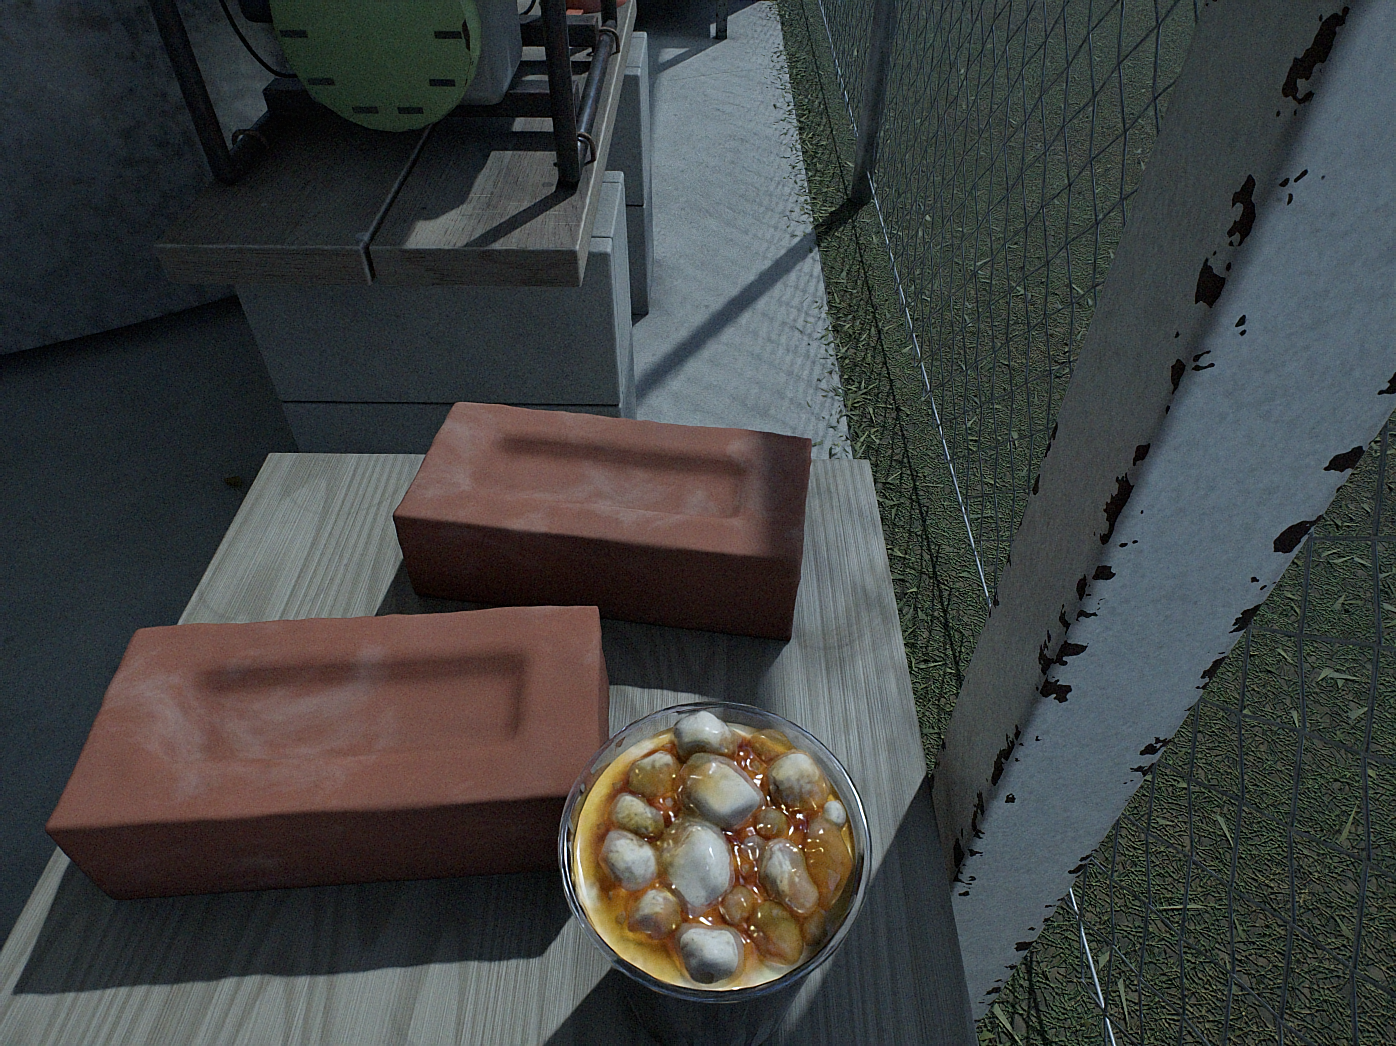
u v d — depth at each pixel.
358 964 0.373
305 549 0.541
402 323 0.959
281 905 0.391
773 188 1.866
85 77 1.213
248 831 0.358
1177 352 0.231
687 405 1.344
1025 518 0.338
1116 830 0.676
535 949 0.378
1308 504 0.258
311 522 0.558
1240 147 0.204
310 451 1.086
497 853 0.386
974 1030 0.357
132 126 1.275
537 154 0.960
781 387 1.377
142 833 0.354
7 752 0.928
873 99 1.681
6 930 0.801
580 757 0.369
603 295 0.932
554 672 0.401
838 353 1.439
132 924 0.385
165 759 0.372
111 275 1.371
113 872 0.373
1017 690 0.344
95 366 1.413
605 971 0.372
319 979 0.369
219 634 0.415
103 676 0.995
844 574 0.528
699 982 0.258
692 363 1.421
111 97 1.242
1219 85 0.213
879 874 0.401
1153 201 0.244
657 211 1.791
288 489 0.579
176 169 1.337
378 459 0.600
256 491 0.578
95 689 0.983
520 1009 0.361
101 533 1.152
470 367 0.997
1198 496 0.256
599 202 0.976
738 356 1.435
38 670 1.001
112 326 1.415
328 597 0.515
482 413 0.532
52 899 0.392
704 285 1.590
